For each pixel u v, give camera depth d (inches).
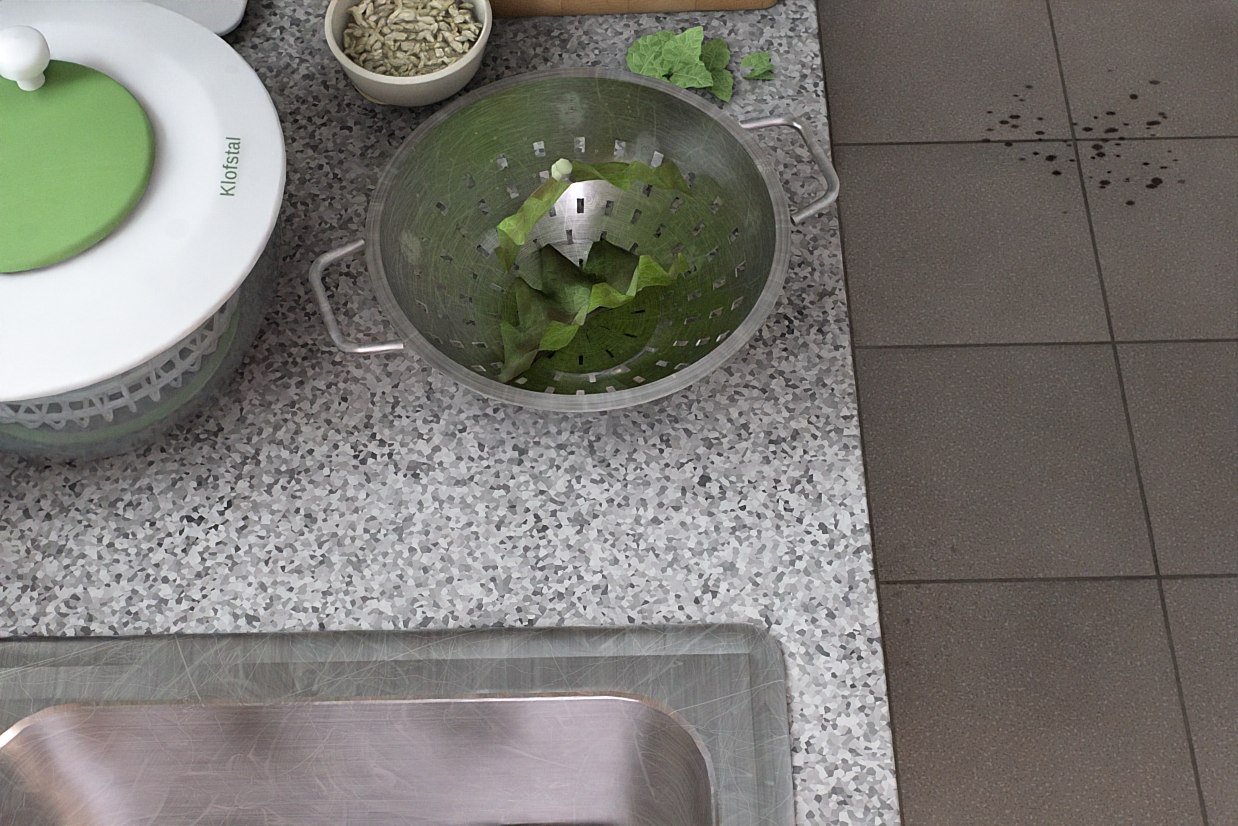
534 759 38.45
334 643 36.58
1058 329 83.27
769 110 43.82
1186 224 86.28
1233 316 83.57
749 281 37.92
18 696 36.11
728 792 34.98
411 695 36.08
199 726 36.84
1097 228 86.20
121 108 36.73
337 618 37.03
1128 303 83.98
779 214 37.29
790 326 40.61
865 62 91.64
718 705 35.90
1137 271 84.90
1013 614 75.98
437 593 37.30
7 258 34.84
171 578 37.52
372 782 39.29
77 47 38.10
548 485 38.58
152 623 37.01
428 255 38.90
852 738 35.62
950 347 82.83
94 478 38.75
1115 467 79.54
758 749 35.40
